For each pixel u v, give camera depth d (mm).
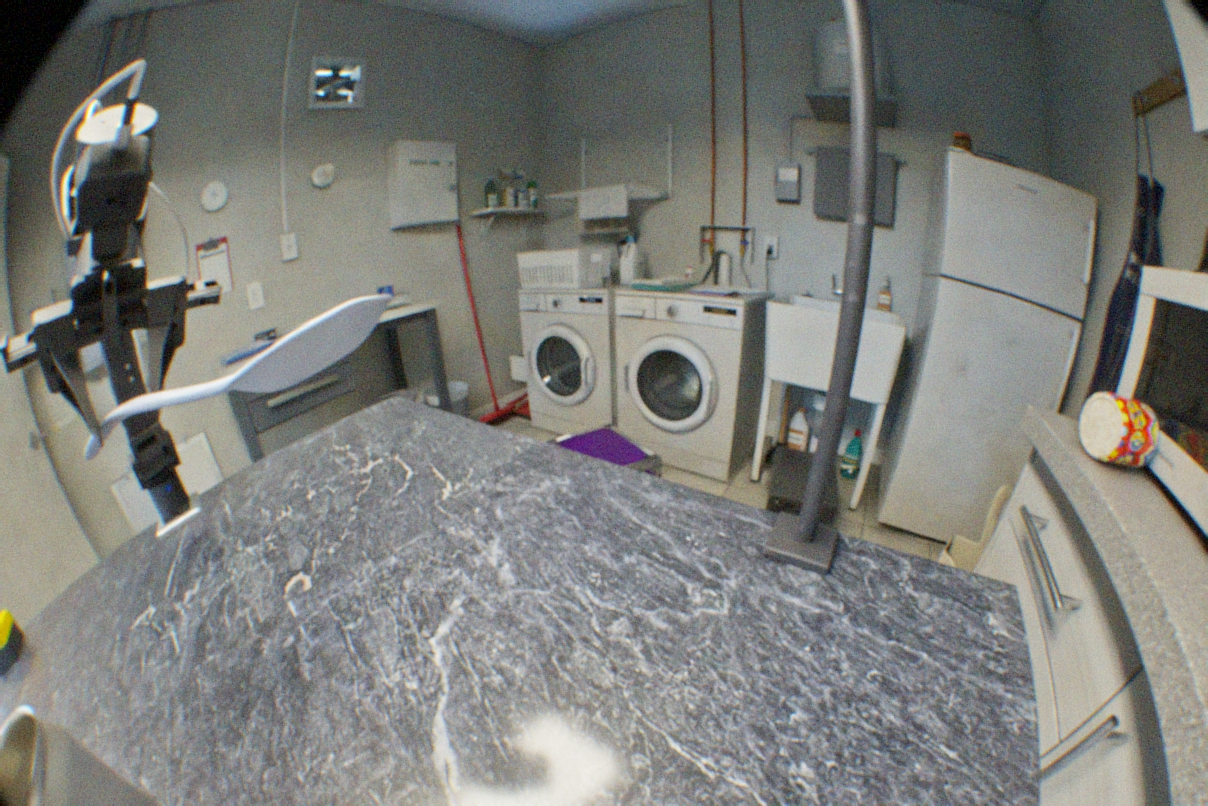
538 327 2107
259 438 1358
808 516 322
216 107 579
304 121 979
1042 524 356
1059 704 205
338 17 754
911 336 1696
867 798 153
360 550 337
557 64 1853
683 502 414
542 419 2412
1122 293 485
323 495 417
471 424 592
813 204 1595
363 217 1481
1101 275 663
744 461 2110
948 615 260
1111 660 157
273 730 164
